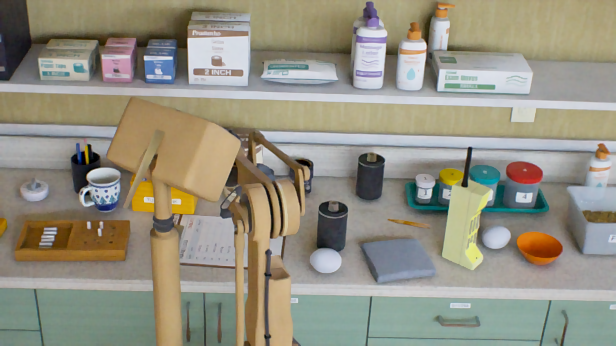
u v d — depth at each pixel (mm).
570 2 2416
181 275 2186
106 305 2228
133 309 2236
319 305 2242
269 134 2590
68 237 2269
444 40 2373
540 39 2469
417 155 2598
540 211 2471
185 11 2407
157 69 2230
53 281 2153
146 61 2219
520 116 2584
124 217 2396
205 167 1498
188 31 2180
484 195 2157
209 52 2209
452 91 2277
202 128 1482
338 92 2251
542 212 2511
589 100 2277
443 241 2364
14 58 2267
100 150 2568
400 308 2252
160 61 2219
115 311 2238
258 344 1662
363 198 2511
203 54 2212
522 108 2570
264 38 2451
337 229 2245
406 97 2251
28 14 2402
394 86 2298
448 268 2259
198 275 2189
